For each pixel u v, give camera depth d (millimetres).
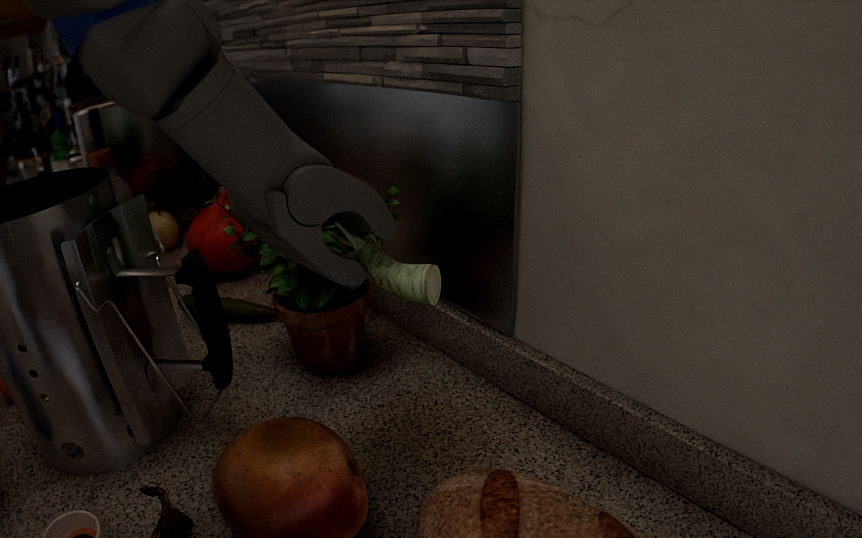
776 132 320
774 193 336
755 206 351
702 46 340
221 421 587
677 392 458
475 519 367
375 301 797
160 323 544
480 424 579
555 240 518
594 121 437
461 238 615
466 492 399
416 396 626
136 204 491
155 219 1017
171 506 469
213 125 312
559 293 536
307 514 369
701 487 441
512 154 512
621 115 415
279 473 379
